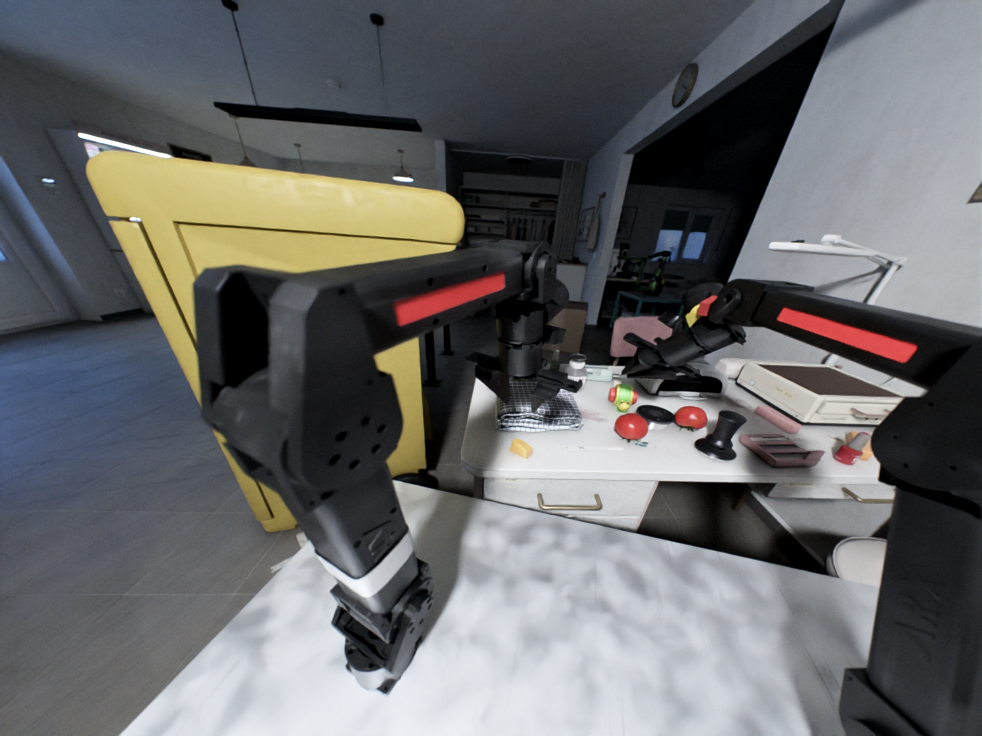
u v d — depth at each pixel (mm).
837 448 642
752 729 291
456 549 442
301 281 123
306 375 118
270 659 318
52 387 1929
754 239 1414
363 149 4636
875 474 570
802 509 1128
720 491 1426
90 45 2252
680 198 6109
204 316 143
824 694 318
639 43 1851
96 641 794
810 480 564
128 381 2056
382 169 5715
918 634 210
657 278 3434
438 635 345
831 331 278
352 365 135
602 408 742
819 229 1124
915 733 206
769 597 405
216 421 151
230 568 981
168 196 604
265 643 330
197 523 1120
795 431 683
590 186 4271
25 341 2581
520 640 345
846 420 713
